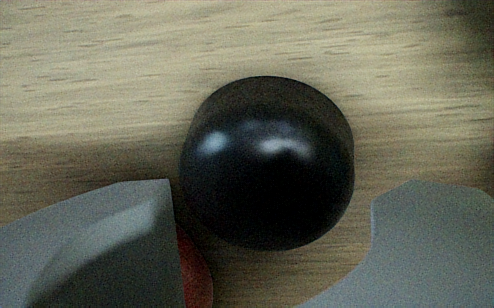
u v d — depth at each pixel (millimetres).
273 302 288
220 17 213
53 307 94
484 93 217
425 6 203
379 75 218
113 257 114
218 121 206
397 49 212
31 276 89
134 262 121
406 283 81
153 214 127
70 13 219
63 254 99
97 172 257
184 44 220
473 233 97
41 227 108
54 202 269
